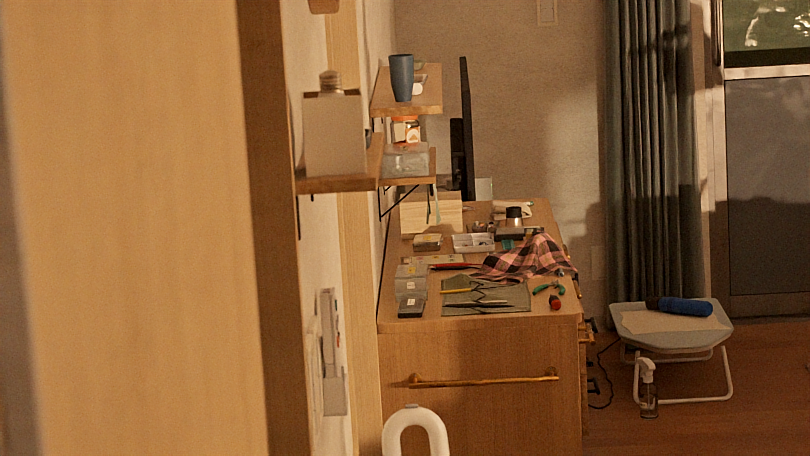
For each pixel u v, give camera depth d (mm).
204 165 1098
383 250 4746
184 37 1044
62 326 688
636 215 6940
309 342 2277
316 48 2766
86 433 721
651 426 5955
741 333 6954
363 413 3990
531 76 6915
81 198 735
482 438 4100
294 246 2168
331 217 2893
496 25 6884
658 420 6010
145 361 861
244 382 1237
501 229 4831
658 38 6790
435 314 4106
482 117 6946
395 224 5071
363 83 4161
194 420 1004
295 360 2193
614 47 6750
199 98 1092
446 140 6964
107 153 795
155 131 925
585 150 6962
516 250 4485
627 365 6634
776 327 7007
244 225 1285
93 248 754
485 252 4675
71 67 729
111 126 808
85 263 736
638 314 6485
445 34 6893
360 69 4059
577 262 7039
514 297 4206
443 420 4094
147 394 862
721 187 7050
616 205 6874
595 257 7027
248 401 1253
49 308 668
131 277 837
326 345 2480
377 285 4313
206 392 1055
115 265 800
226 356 1151
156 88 936
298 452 2213
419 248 4721
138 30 891
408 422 2786
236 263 1228
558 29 6883
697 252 6914
